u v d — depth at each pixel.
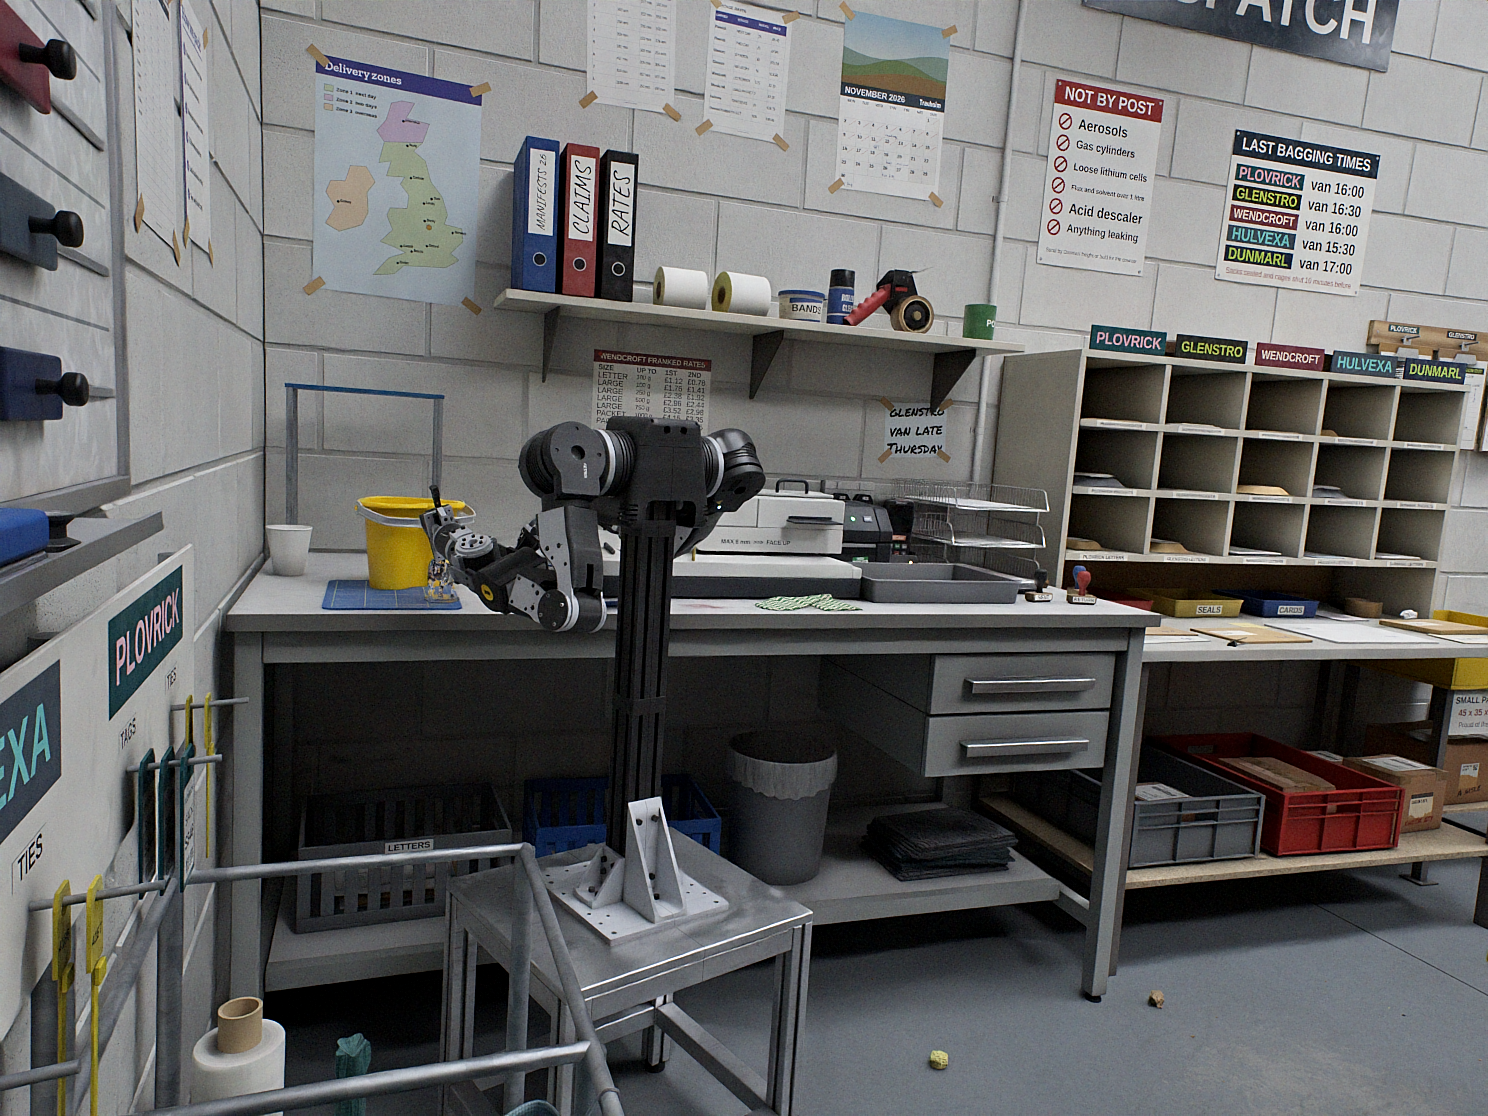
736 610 1.883
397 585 1.847
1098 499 2.831
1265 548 2.942
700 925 1.558
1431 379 2.908
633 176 2.187
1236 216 3.021
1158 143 2.896
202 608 1.473
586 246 2.175
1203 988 2.412
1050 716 2.181
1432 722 3.445
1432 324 3.340
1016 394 2.760
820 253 2.610
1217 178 2.983
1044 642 2.131
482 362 2.374
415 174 2.266
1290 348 2.728
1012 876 2.425
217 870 1.135
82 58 0.812
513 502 2.439
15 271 0.662
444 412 2.357
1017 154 2.762
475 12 2.264
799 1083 1.661
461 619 1.685
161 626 0.934
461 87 2.273
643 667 1.572
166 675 0.961
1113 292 2.922
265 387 2.230
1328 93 3.069
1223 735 3.139
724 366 2.567
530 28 2.305
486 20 2.273
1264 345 2.698
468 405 2.373
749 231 2.539
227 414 1.693
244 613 1.578
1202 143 2.949
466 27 2.262
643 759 1.588
